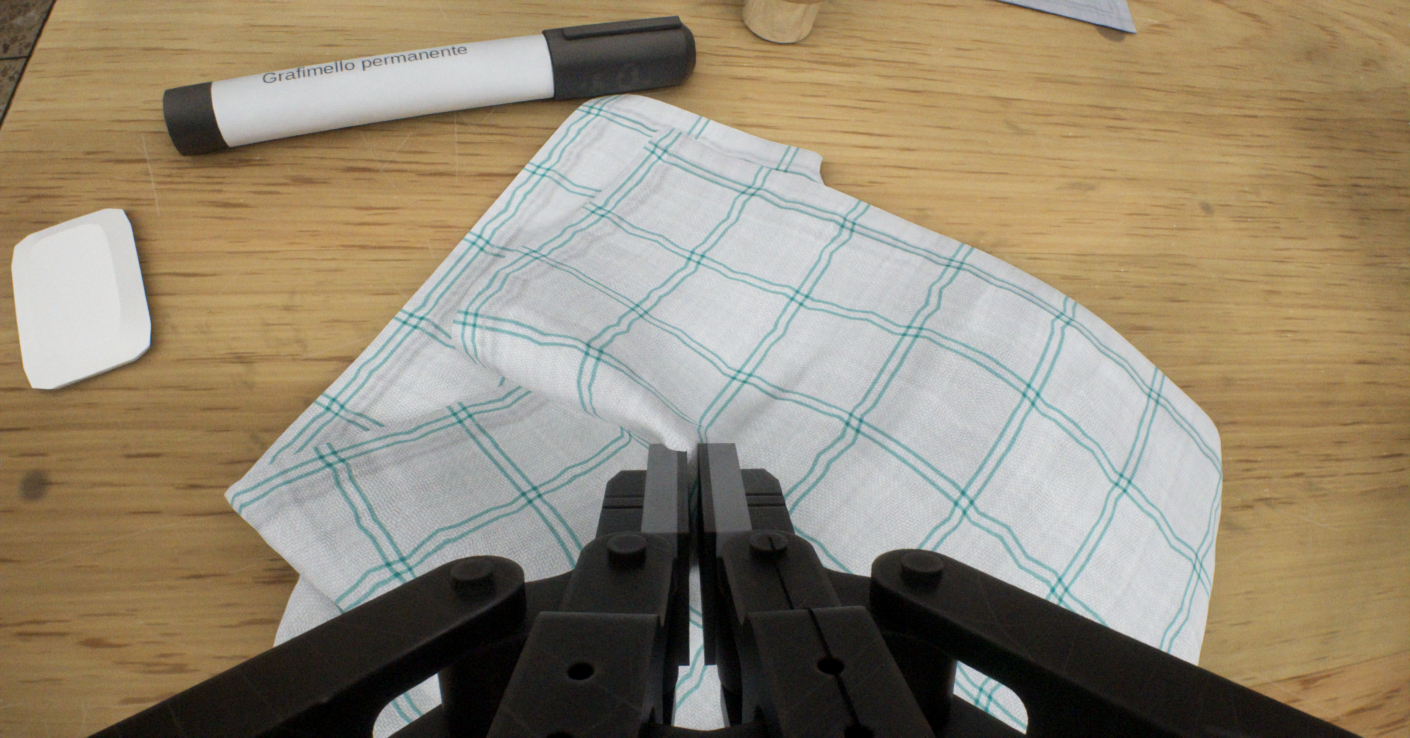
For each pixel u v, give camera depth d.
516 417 0.168
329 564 0.137
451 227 0.193
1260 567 0.189
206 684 0.073
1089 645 0.080
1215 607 0.182
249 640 0.147
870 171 0.222
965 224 0.219
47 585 0.144
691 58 0.212
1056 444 0.160
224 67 0.203
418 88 0.193
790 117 0.226
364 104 0.190
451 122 0.206
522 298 0.158
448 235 0.192
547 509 0.150
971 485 0.158
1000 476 0.158
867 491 0.155
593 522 0.147
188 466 0.159
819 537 0.153
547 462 0.159
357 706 0.075
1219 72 0.272
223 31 0.209
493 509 0.149
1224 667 0.176
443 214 0.194
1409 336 0.233
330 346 0.175
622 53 0.204
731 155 0.213
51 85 0.193
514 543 0.144
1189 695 0.072
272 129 0.187
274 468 0.144
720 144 0.215
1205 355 0.214
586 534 0.145
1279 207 0.246
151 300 0.173
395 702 0.142
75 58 0.198
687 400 0.156
